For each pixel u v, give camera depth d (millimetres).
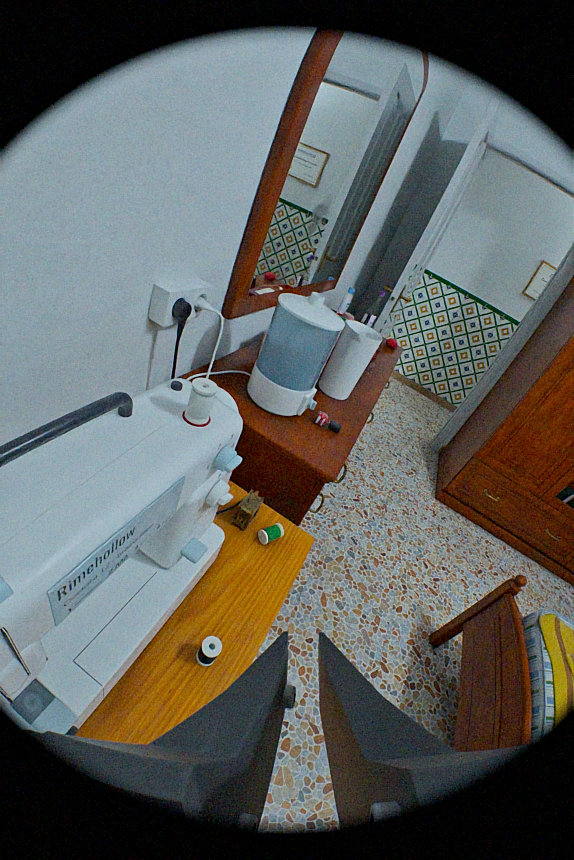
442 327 3440
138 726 367
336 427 855
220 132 508
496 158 2636
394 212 1954
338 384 979
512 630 1037
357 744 56
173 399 392
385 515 2009
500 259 2975
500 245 2927
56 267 405
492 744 786
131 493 281
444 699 1265
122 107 348
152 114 389
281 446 745
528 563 2165
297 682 1147
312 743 1007
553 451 1883
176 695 411
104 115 336
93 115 324
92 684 331
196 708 407
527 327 2217
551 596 1988
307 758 967
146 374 713
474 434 2303
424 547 1922
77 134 324
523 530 2157
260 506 711
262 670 82
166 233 544
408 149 1478
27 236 349
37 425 516
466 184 1731
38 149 297
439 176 2072
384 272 2473
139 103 362
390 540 1866
